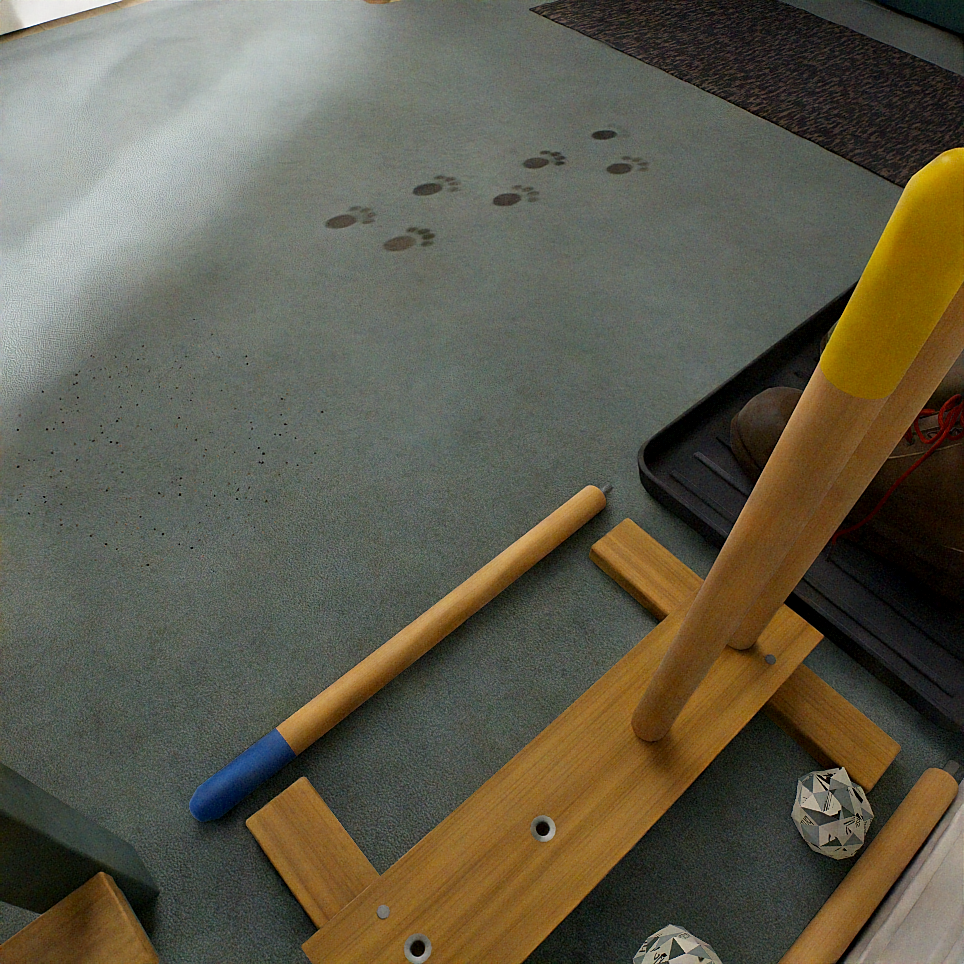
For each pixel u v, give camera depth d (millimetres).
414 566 618
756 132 1102
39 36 1260
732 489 674
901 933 434
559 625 590
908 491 556
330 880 456
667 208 961
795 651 531
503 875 436
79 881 377
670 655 405
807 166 1046
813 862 486
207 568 610
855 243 931
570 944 453
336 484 668
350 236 899
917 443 546
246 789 488
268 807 481
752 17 1390
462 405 732
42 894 359
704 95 1172
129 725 528
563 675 564
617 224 933
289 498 657
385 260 871
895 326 207
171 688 546
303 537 632
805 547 422
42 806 350
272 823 475
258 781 492
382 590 604
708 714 501
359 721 537
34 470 666
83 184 960
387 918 420
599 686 511
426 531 640
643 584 594
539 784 469
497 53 1241
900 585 617
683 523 654
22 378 737
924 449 539
